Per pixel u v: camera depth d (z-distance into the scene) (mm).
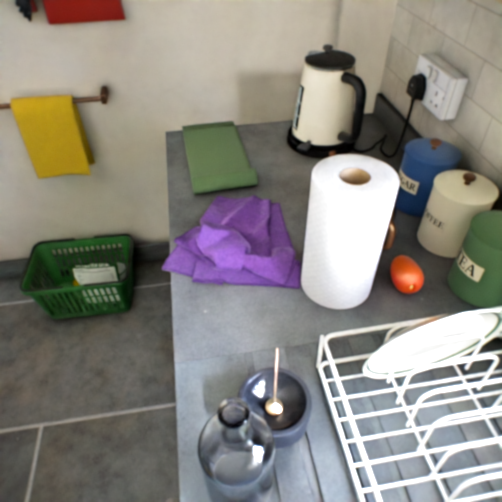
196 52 1503
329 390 628
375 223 610
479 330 573
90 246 1920
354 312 730
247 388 590
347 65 968
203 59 1523
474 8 802
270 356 669
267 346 683
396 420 592
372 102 1307
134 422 1526
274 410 578
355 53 1389
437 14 917
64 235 1954
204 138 1154
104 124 1628
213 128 1191
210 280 775
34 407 1573
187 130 1188
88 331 1818
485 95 801
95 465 1421
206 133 1173
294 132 1108
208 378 643
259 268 780
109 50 1455
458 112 887
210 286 778
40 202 1817
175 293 767
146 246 2057
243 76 1586
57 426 1520
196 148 1118
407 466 548
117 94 1559
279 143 1148
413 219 907
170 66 1521
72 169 1627
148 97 1584
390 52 1142
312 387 630
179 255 835
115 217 1930
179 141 1164
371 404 612
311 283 729
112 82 1528
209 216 884
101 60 1472
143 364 1697
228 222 884
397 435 577
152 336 1794
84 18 1346
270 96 1655
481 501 517
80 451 1455
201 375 647
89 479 1390
